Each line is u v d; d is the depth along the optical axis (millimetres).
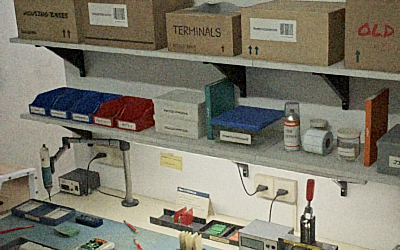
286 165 2265
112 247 2589
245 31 2224
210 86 2432
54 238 2688
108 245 2578
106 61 2946
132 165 3046
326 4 2218
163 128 2588
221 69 2433
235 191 2774
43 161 2674
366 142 2160
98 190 3106
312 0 2345
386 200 2418
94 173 3133
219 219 2794
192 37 2348
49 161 2694
